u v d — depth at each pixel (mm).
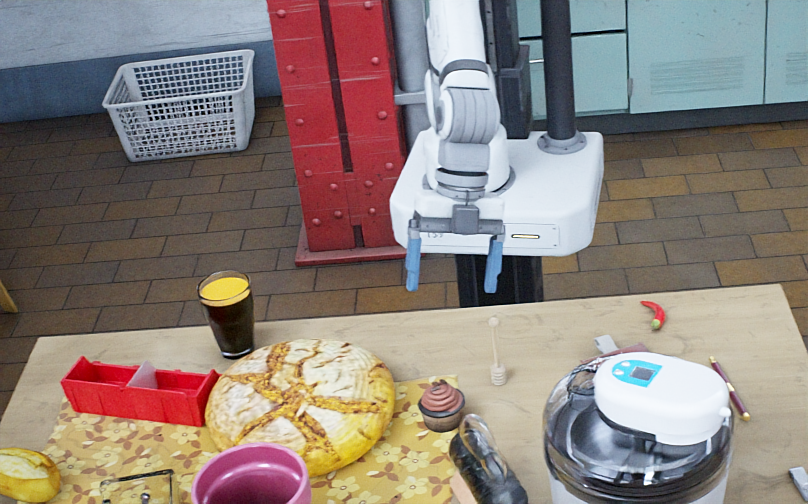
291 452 1493
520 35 3813
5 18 4474
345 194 3497
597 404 1362
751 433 1614
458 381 1780
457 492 1574
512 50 2198
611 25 3785
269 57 4521
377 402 1676
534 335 1853
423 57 3336
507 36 2182
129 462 1701
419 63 3333
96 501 1639
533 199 2087
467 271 2470
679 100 3913
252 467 1526
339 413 1644
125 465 1697
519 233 2076
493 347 1839
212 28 4480
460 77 1582
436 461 1638
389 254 3554
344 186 3484
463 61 1583
